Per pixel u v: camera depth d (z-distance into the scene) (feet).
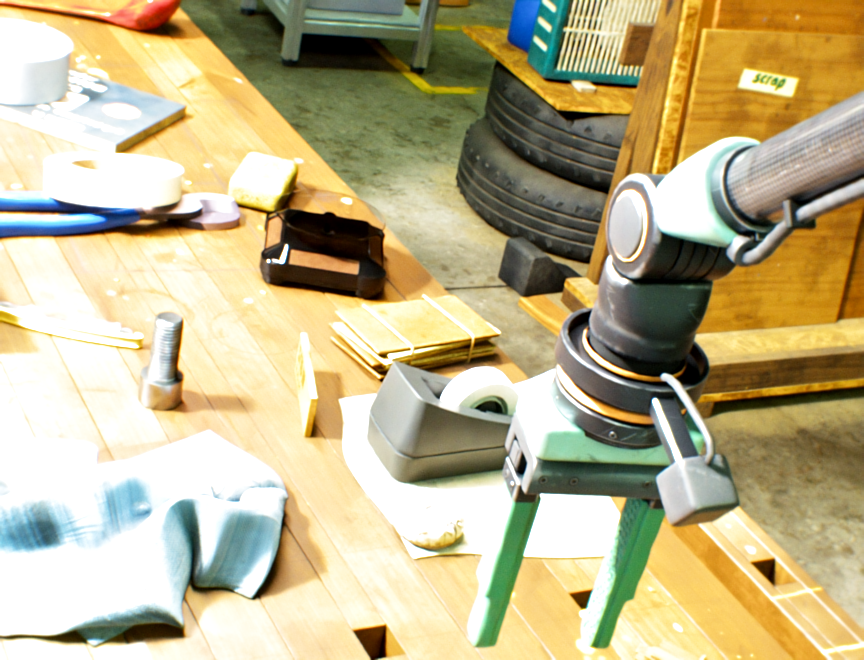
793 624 3.191
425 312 3.928
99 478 2.945
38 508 2.871
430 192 12.378
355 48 15.264
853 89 10.415
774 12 9.896
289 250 4.051
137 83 5.179
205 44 5.666
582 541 3.288
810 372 10.178
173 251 4.130
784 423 10.092
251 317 3.890
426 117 13.908
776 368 9.999
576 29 11.099
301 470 3.326
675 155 10.004
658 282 2.170
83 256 4.003
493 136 12.016
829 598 3.289
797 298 10.907
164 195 4.170
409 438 3.293
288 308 3.971
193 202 4.308
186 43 5.634
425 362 3.807
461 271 11.181
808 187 1.831
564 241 11.525
